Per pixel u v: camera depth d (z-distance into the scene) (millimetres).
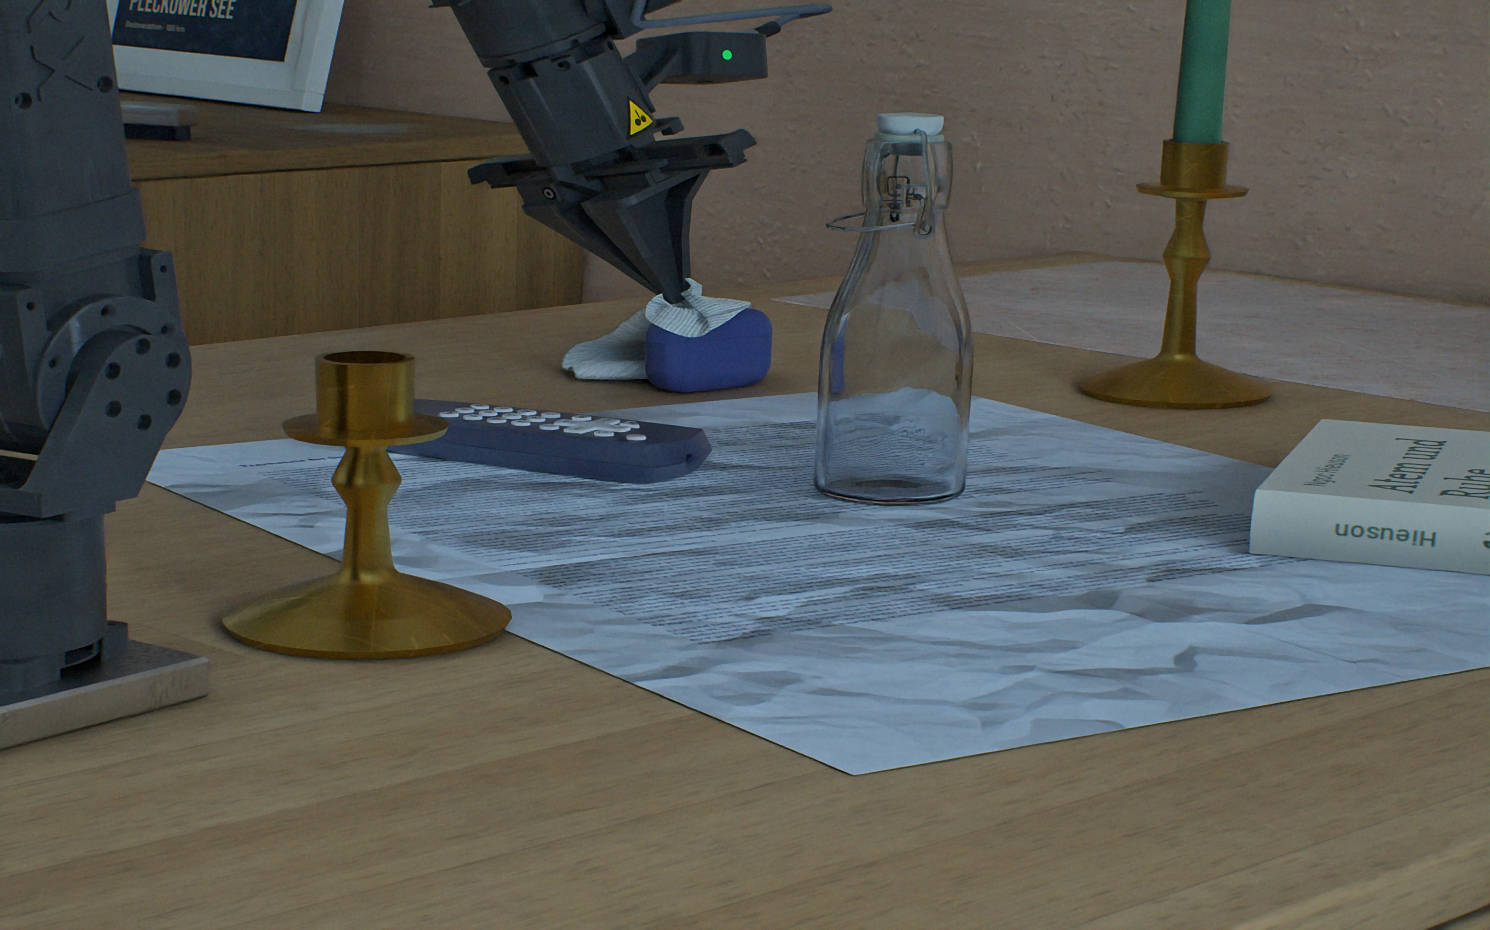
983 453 1280
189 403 1353
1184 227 1411
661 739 856
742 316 1414
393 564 1055
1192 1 1379
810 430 1322
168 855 748
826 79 2126
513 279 2264
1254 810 805
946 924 713
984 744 857
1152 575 1067
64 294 837
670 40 1392
